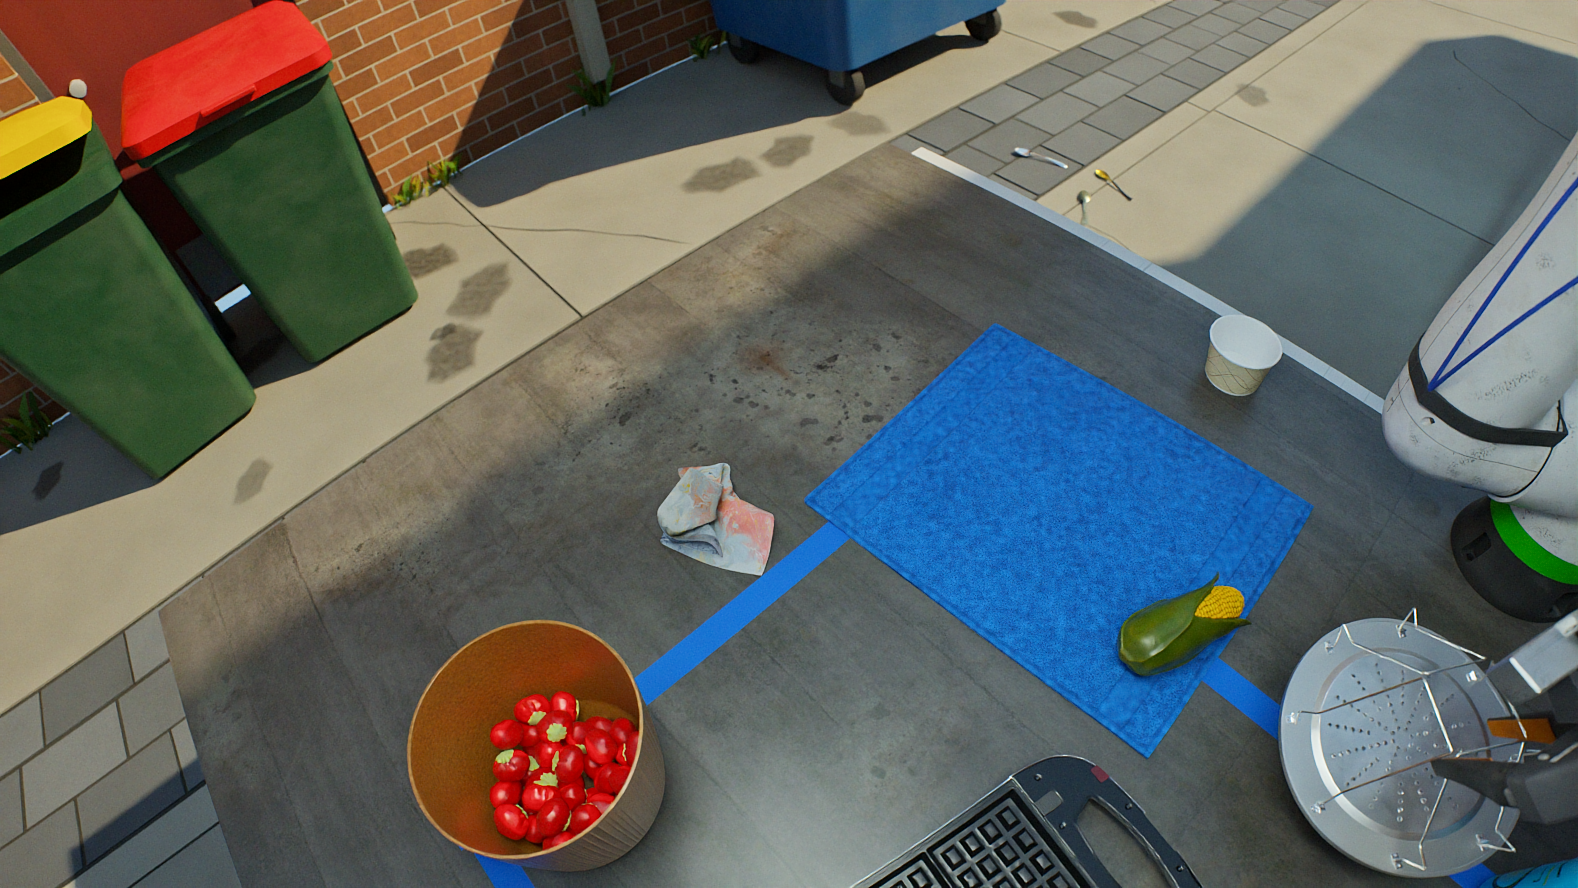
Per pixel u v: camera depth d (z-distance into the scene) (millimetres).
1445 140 2808
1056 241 1108
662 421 965
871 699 722
